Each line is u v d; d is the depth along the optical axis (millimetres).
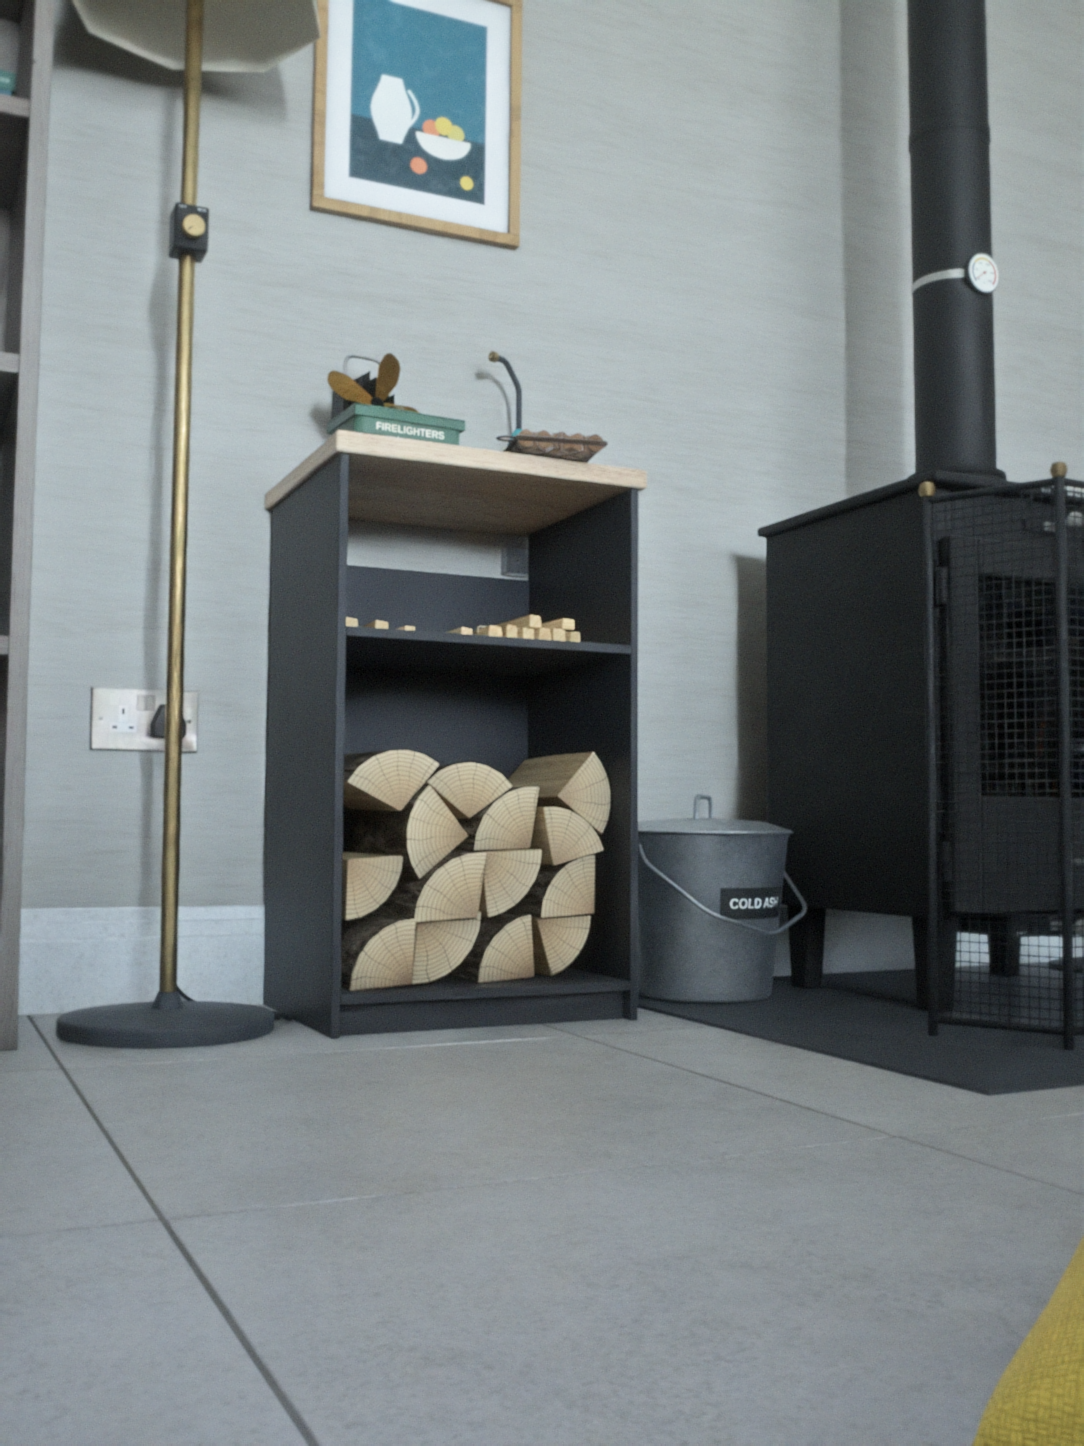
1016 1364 417
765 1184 1001
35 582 1884
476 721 2123
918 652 1897
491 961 1813
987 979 2293
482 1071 1451
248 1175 1016
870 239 2542
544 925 1864
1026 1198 963
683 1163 1062
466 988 1743
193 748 1955
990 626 2396
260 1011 1725
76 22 1949
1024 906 1893
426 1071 1449
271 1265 809
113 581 1929
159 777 1941
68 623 1900
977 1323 720
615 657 1904
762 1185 998
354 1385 637
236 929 1962
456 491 1903
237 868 1980
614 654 1871
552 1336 700
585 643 1835
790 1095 1331
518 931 1834
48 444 1902
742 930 1973
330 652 1713
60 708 1889
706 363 2372
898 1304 749
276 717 1947
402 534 2117
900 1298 758
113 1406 610
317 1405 614
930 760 1699
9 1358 662
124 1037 1575
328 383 1941
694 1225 897
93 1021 1621
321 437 2070
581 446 1796
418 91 2158
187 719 1954
